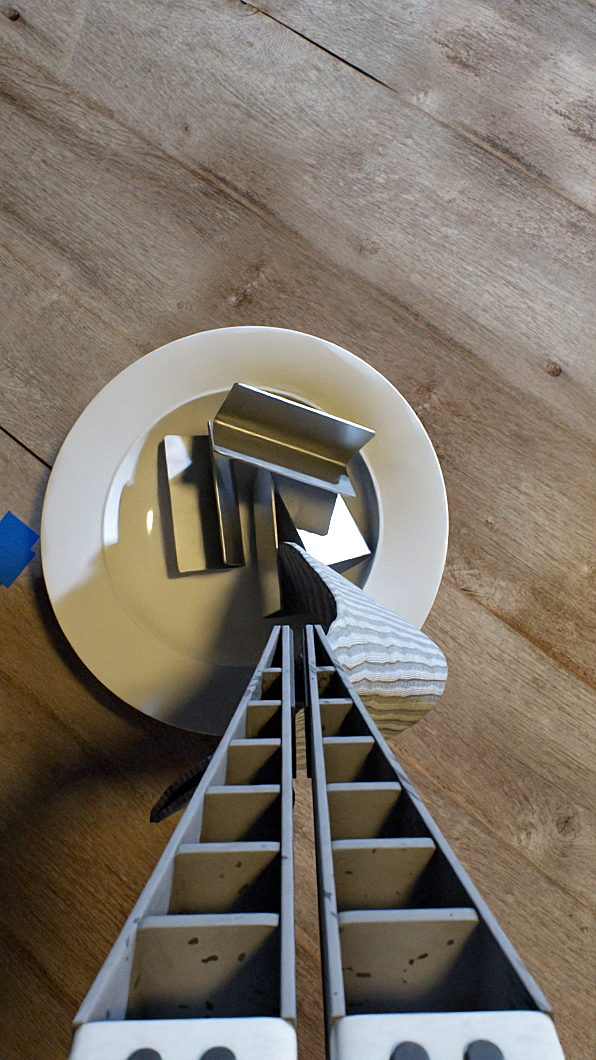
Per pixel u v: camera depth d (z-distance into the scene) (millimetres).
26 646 483
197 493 464
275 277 501
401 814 144
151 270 514
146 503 477
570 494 454
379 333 486
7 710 478
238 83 528
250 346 458
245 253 507
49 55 552
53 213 531
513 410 467
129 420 463
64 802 464
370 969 116
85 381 507
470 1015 98
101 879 454
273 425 432
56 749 470
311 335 492
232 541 445
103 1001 103
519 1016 97
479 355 475
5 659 484
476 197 492
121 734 466
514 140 495
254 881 129
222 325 501
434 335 481
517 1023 96
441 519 426
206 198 517
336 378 448
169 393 462
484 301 480
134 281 514
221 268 507
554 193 485
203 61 535
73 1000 445
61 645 480
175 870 128
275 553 426
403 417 438
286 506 425
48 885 458
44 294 522
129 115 535
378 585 428
